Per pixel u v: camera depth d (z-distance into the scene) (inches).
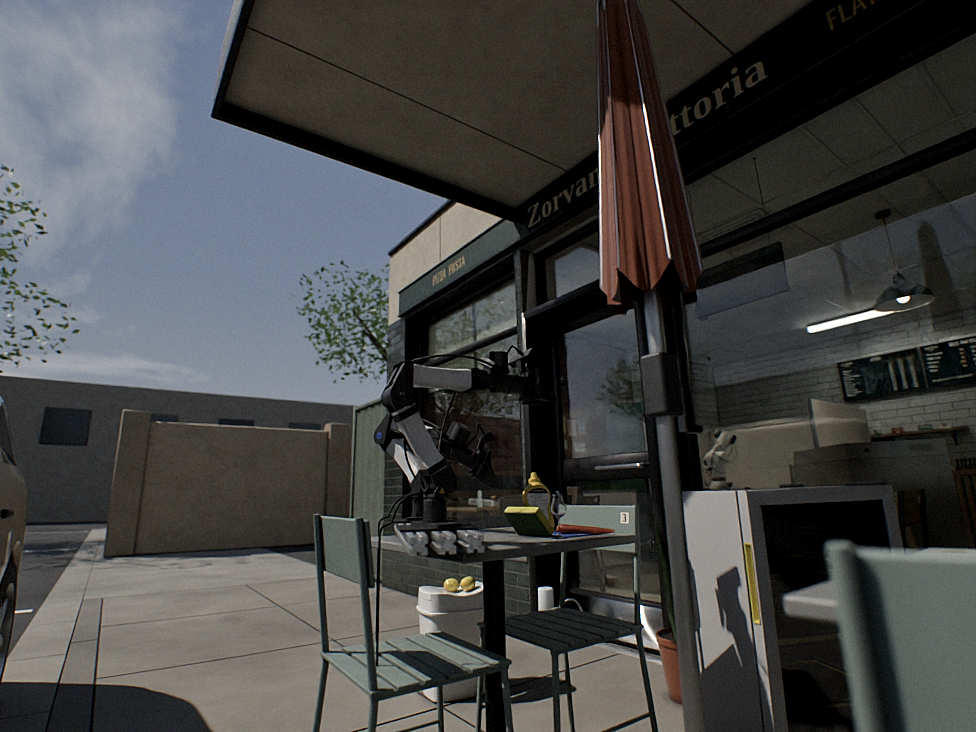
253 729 75.22
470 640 88.64
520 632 60.74
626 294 50.75
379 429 74.49
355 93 107.53
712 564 60.46
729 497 57.53
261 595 180.77
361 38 94.21
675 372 44.41
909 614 14.92
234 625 138.12
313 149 118.82
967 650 13.82
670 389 43.45
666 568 86.89
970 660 13.75
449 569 160.45
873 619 15.64
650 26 93.00
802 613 22.99
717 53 99.08
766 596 52.18
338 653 53.81
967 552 33.74
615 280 45.78
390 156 128.45
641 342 111.18
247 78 102.37
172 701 85.51
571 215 135.18
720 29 93.65
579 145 126.04
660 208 44.54
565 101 111.40
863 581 15.89
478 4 88.09
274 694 89.04
